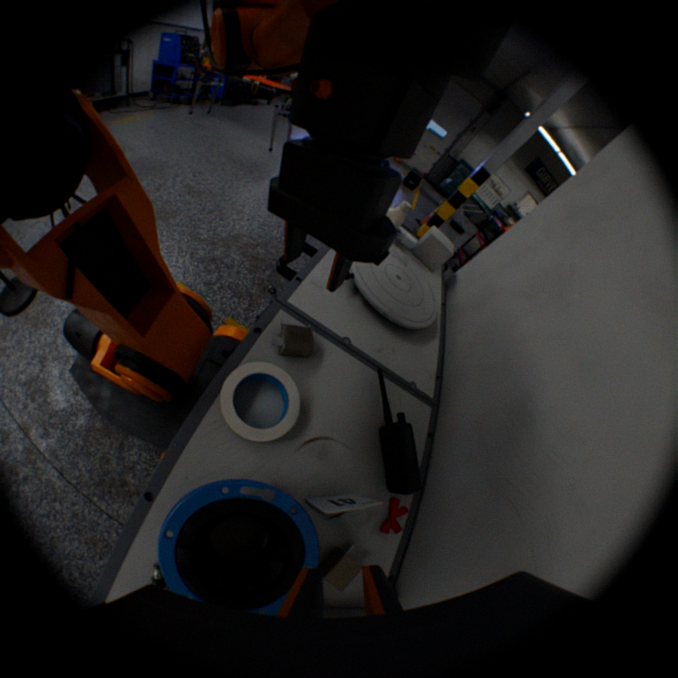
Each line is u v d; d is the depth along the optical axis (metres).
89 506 0.387
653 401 0.103
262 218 1.424
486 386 0.407
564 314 0.295
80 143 0.080
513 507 0.212
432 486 0.372
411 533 0.328
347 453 0.323
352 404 0.367
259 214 1.430
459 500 0.300
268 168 1.810
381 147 0.086
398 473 0.299
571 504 0.144
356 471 0.315
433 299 0.588
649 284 0.138
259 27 0.081
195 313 0.318
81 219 0.112
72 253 0.106
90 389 0.468
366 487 0.309
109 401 0.493
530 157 3.712
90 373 0.485
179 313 0.284
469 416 0.404
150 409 0.559
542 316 0.346
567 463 0.181
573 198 0.335
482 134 3.932
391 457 0.318
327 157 0.105
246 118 2.388
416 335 0.531
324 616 0.163
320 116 0.079
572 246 0.316
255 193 1.527
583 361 0.227
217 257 1.117
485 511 0.246
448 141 4.488
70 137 0.067
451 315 0.685
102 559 0.314
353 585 0.219
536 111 0.940
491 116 3.429
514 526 0.191
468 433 0.381
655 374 0.110
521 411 0.299
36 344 0.464
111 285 0.191
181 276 0.968
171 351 0.275
